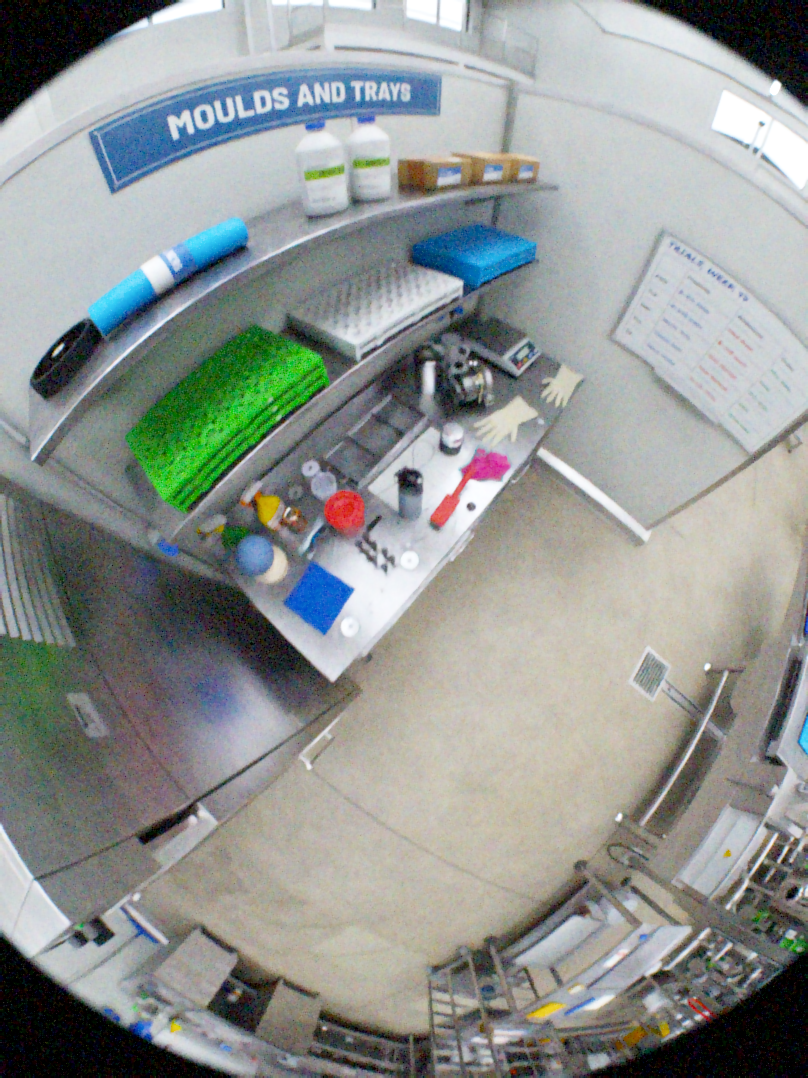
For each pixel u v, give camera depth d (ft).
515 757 5.366
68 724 0.643
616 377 4.495
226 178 1.160
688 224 1.795
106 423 1.820
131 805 0.610
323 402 4.066
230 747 1.480
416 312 2.615
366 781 5.199
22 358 0.888
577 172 2.136
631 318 3.476
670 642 6.072
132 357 1.050
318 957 3.017
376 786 5.165
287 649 4.325
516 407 4.502
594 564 6.752
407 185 1.768
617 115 1.055
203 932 2.838
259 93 0.629
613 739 5.376
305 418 3.996
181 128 0.575
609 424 5.340
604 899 3.123
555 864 4.299
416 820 4.891
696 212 1.581
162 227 1.143
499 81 1.182
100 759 0.663
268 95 0.681
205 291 1.137
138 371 1.814
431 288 2.705
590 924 2.858
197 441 1.940
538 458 7.343
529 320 4.812
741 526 7.136
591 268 3.299
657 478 5.319
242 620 3.793
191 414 2.029
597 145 1.616
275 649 3.893
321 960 2.967
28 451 1.267
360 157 1.224
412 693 5.857
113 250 0.989
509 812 4.914
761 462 8.113
